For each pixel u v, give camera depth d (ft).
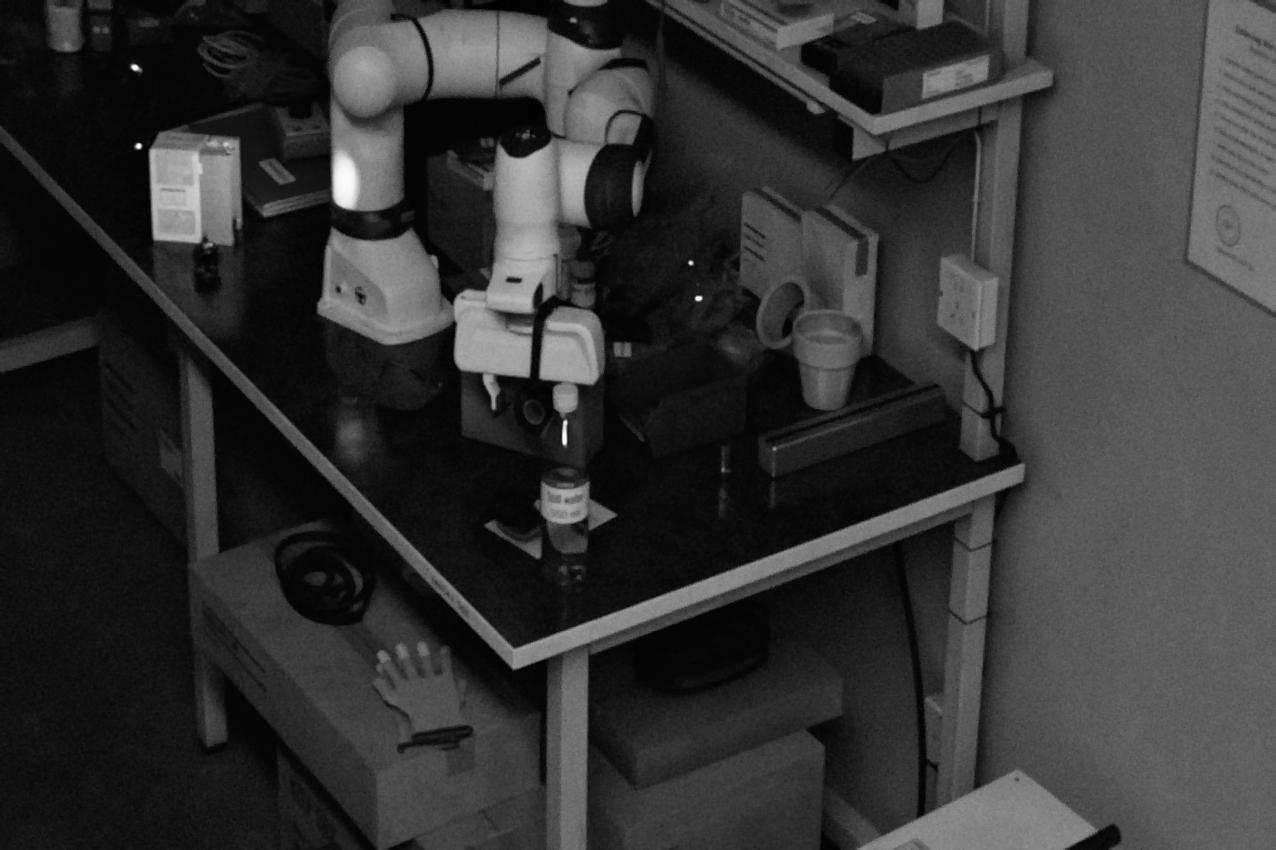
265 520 16.541
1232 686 12.405
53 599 17.386
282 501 16.263
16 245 21.019
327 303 14.313
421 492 12.901
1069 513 13.154
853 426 13.216
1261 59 11.495
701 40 15.015
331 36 13.949
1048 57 12.650
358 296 14.194
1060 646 13.403
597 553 12.507
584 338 12.407
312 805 14.342
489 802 13.535
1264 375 11.856
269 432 16.508
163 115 16.272
